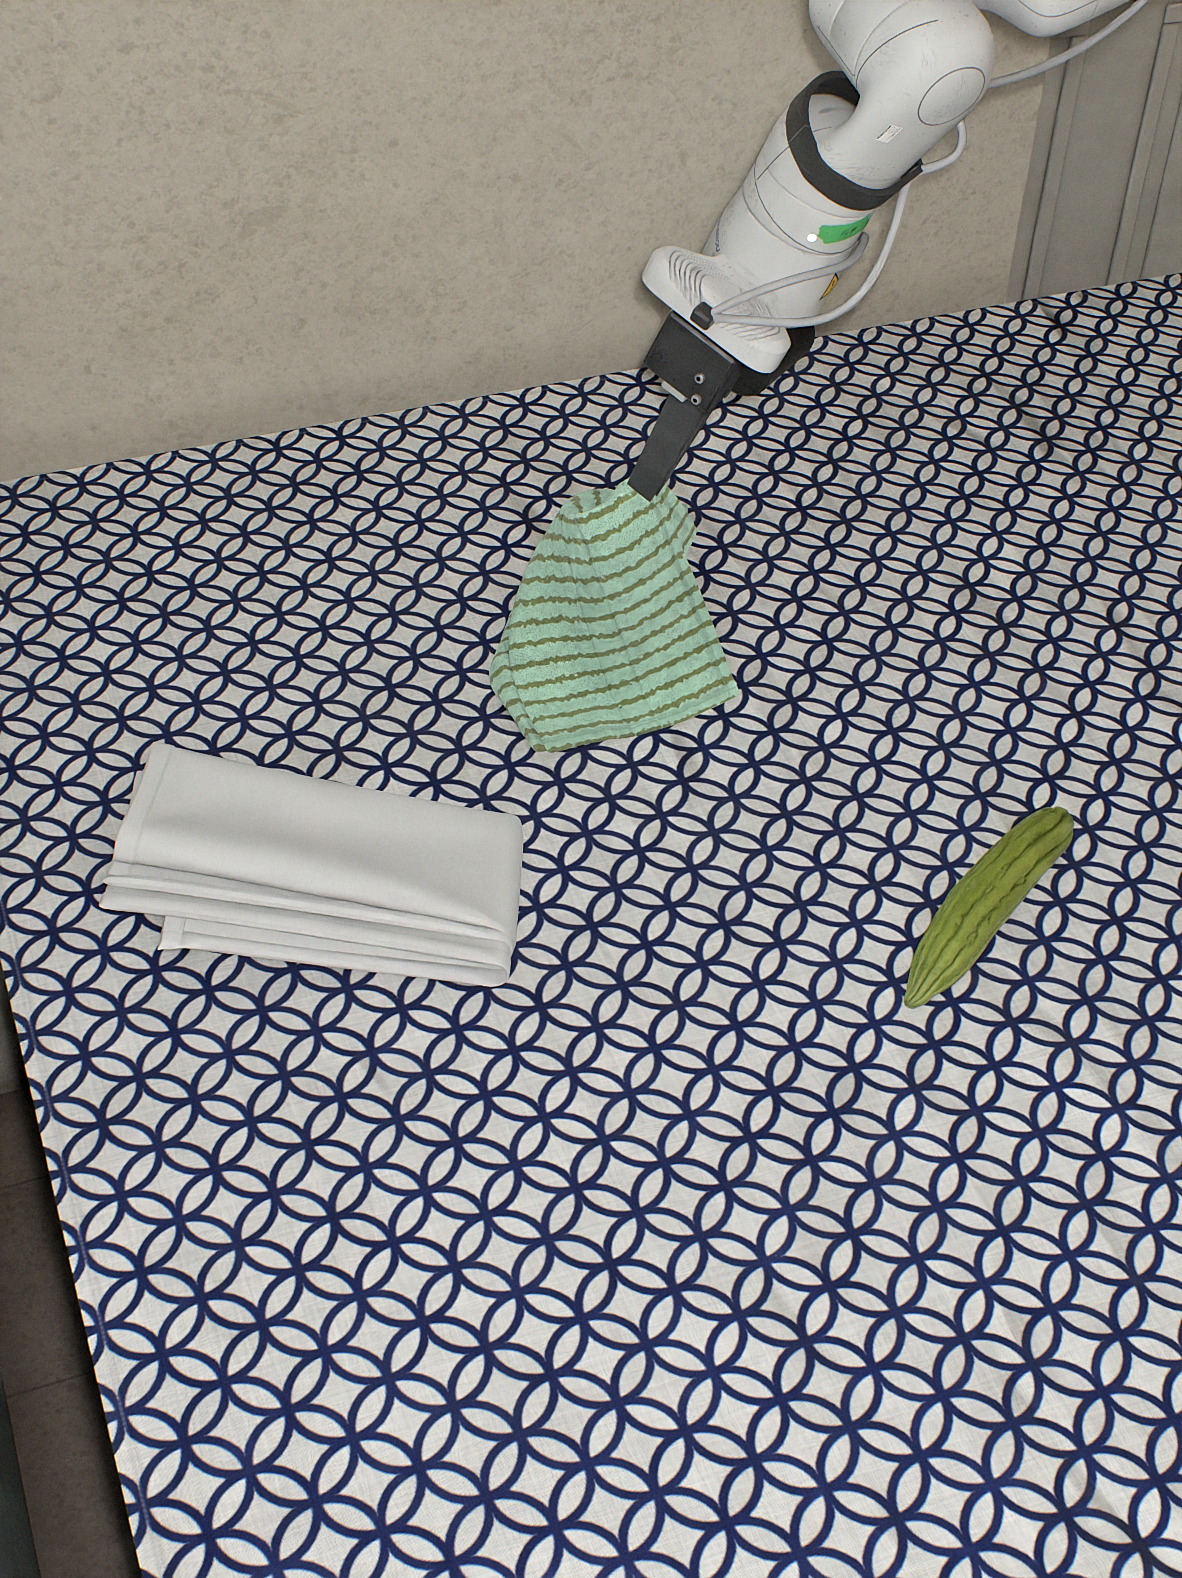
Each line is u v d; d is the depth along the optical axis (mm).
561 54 1545
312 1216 1082
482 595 1475
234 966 1208
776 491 1581
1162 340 1763
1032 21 1054
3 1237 1930
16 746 1343
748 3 1573
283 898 1188
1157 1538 963
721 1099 1146
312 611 1456
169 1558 942
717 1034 1181
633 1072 1159
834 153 1065
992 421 1662
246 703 1381
